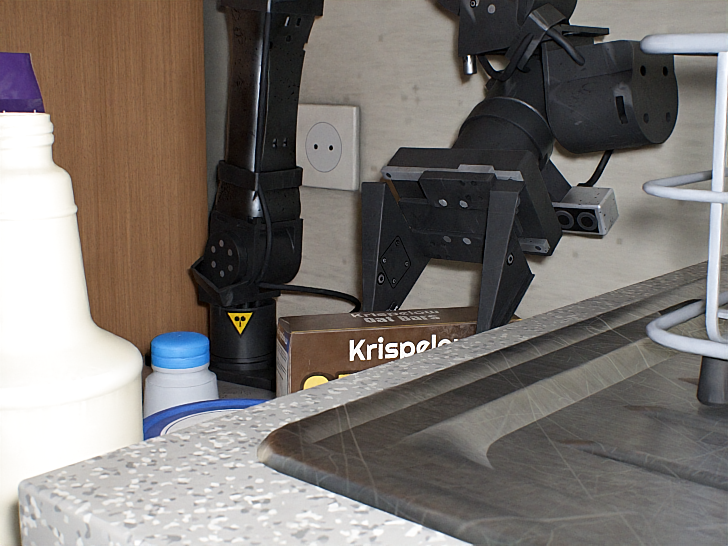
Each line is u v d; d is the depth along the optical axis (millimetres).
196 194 1095
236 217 858
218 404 518
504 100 643
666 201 780
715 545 231
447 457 283
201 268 891
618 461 298
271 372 889
